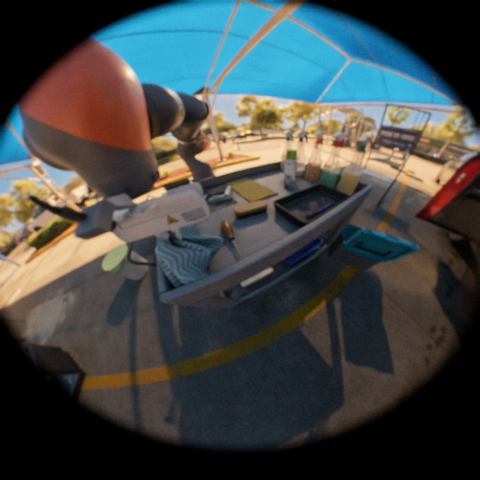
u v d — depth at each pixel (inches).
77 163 2.33
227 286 10.00
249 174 28.81
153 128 6.26
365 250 23.75
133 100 2.40
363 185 16.58
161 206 6.48
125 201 4.19
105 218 2.78
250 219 16.36
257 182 25.63
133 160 3.78
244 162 150.84
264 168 29.45
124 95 1.98
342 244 28.90
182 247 9.63
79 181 920.24
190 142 19.39
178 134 16.17
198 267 9.87
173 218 7.38
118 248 35.16
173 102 5.78
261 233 14.17
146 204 6.48
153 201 6.67
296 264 30.35
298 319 24.25
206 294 9.22
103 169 3.04
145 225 6.99
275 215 16.31
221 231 15.33
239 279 9.98
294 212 16.11
